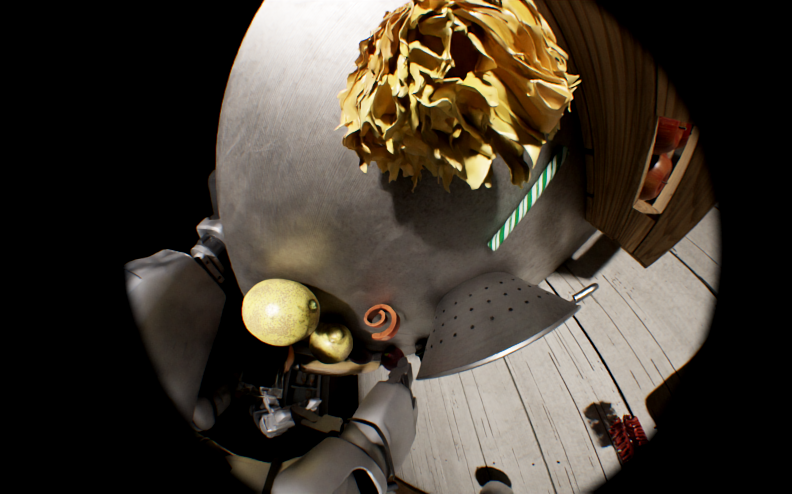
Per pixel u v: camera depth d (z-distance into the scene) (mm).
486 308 129
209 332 84
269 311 80
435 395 359
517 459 105
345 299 168
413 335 325
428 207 109
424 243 133
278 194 74
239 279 108
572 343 184
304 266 120
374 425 59
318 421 64
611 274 169
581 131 76
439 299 213
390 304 195
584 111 57
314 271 127
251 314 72
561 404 133
